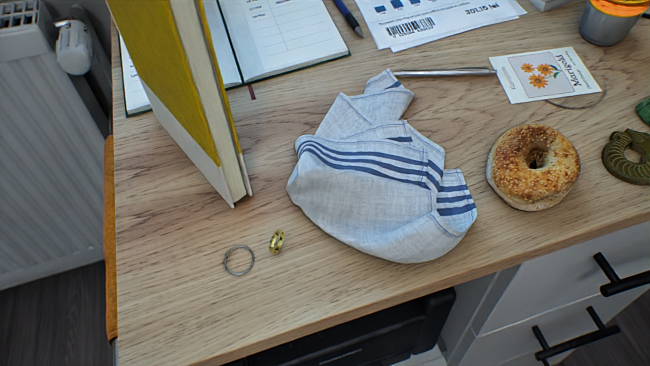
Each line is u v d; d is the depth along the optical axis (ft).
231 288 1.415
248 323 1.351
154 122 1.829
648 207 1.515
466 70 1.879
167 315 1.376
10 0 2.494
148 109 1.862
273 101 1.869
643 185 1.564
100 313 4.004
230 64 1.973
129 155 1.737
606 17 1.863
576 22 2.067
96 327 3.935
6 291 4.163
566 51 1.956
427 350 2.408
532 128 1.580
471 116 1.775
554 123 1.737
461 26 2.076
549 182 1.456
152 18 1.112
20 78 2.465
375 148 1.646
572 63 1.912
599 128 1.714
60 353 3.824
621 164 1.588
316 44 2.014
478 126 1.744
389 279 1.409
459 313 2.188
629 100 1.786
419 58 1.977
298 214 1.556
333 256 1.461
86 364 3.763
